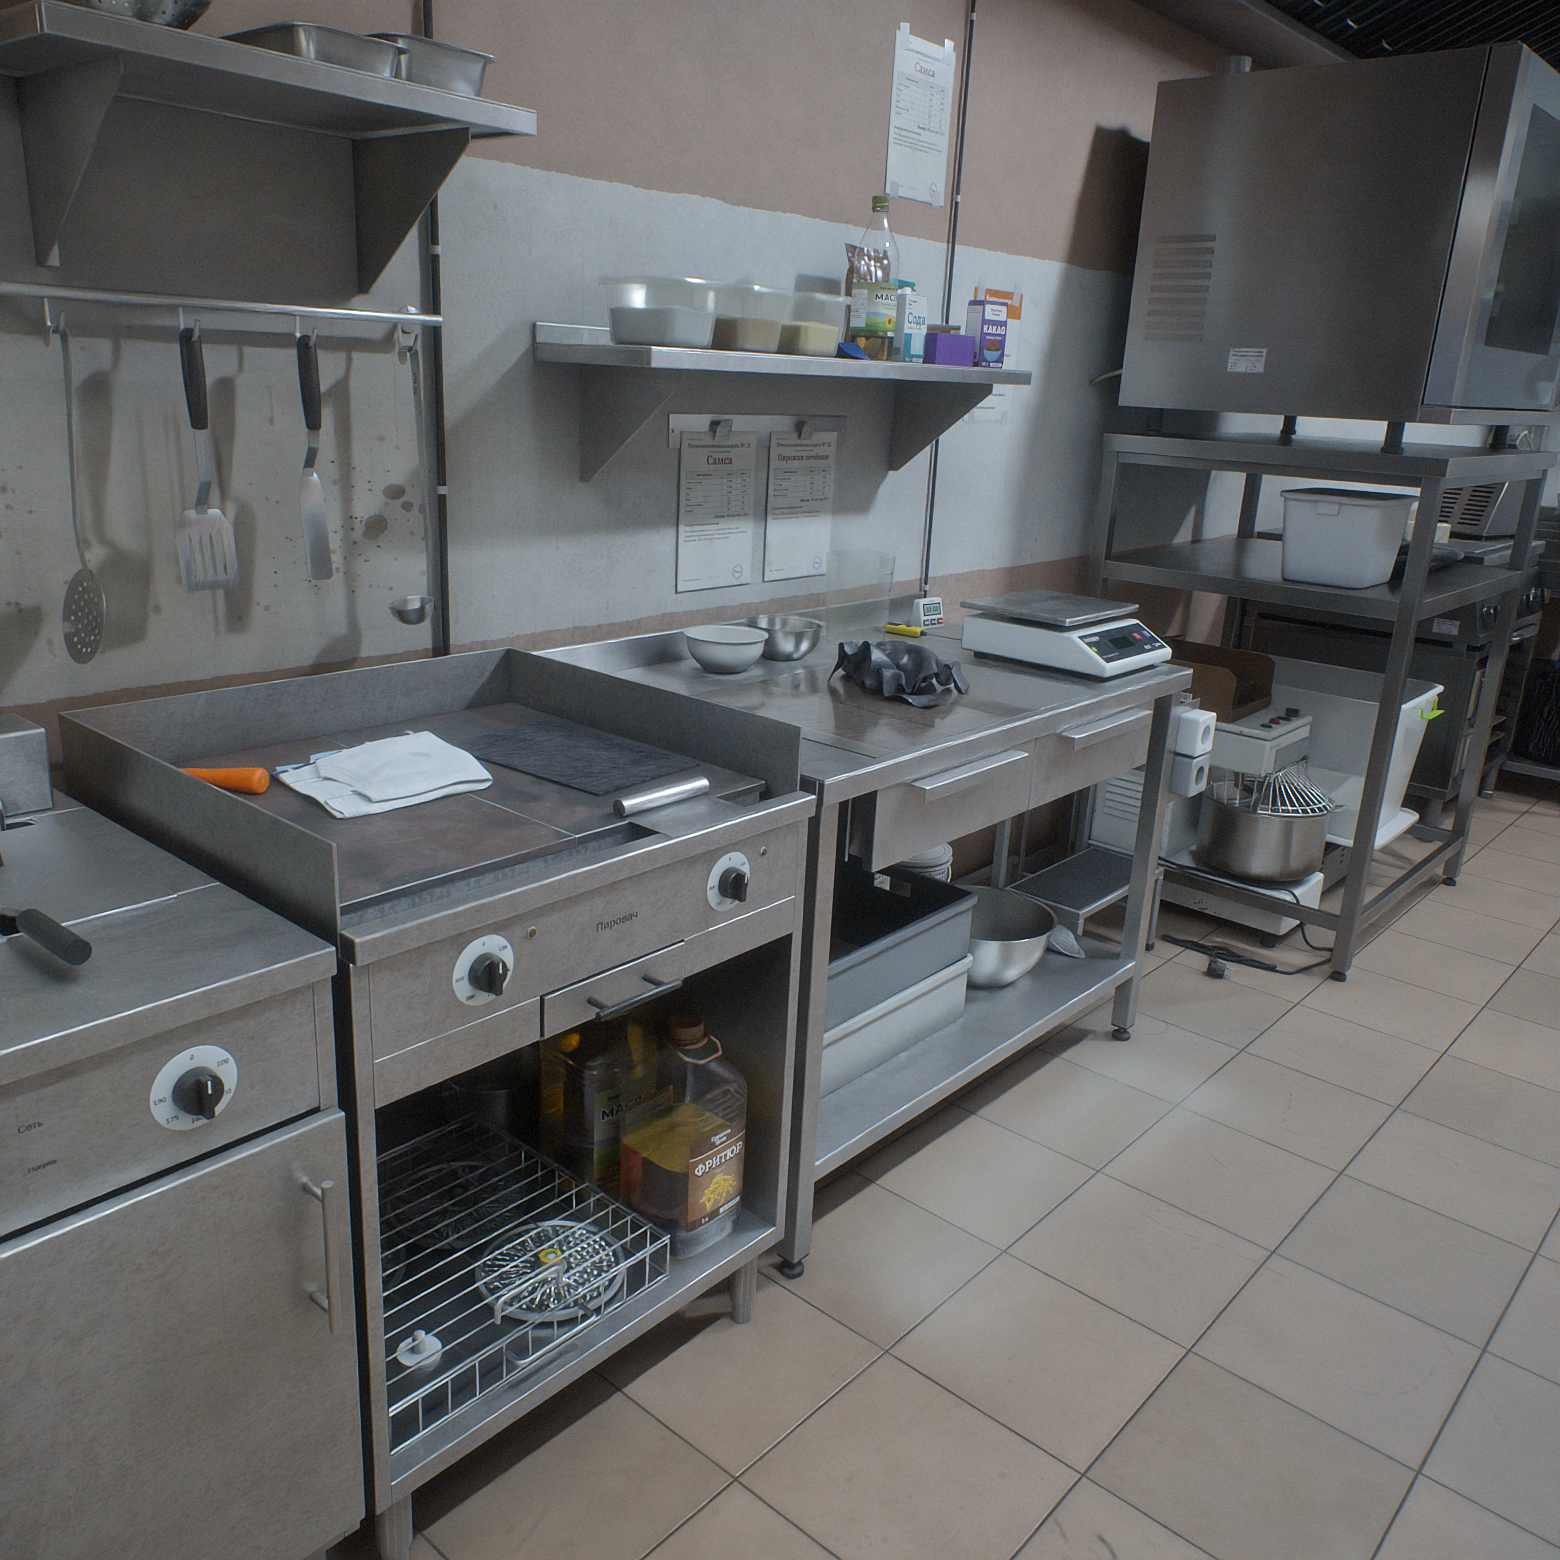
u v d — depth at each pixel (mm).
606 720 2040
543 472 2231
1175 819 3634
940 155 2826
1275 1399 1931
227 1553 1324
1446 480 2986
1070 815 3730
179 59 1385
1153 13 3331
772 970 1882
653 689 1956
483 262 2052
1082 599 2790
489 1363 1684
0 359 1589
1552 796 4994
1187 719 2764
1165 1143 2566
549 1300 1779
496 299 2084
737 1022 1952
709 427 2494
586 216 2177
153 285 1699
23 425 1624
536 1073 2279
